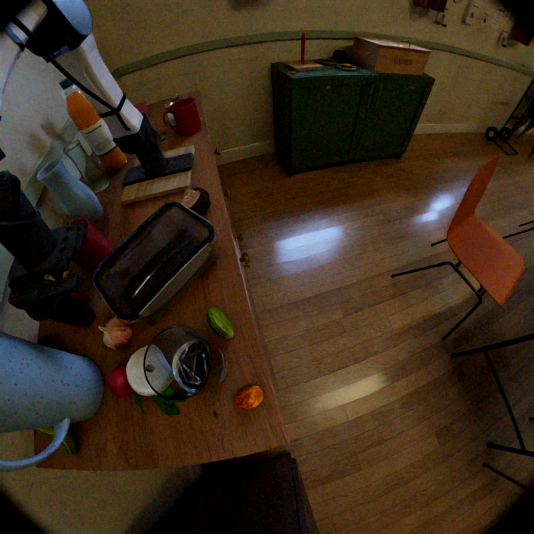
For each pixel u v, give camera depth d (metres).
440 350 1.001
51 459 0.224
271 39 1.092
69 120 0.560
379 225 1.435
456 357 0.946
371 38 1.050
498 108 1.829
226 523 0.387
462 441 0.749
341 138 1.479
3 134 0.315
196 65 1.141
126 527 0.320
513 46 1.114
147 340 0.331
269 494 0.509
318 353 1.068
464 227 0.874
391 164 1.765
